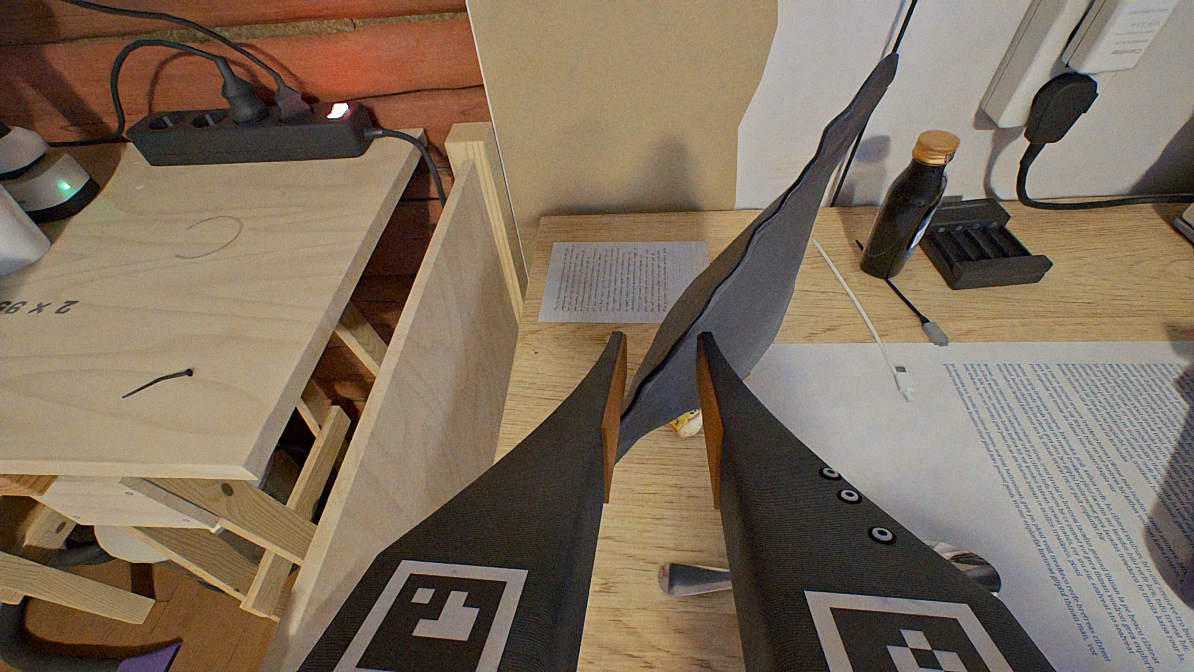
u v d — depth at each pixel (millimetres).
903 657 55
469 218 558
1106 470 386
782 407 446
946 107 544
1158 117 540
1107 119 544
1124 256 525
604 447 112
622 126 583
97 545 1123
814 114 558
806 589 64
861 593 63
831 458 411
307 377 406
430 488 446
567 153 613
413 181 717
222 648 1033
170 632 1062
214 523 546
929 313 499
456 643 59
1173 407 414
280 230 513
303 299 442
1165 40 488
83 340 431
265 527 607
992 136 564
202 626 1064
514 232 692
